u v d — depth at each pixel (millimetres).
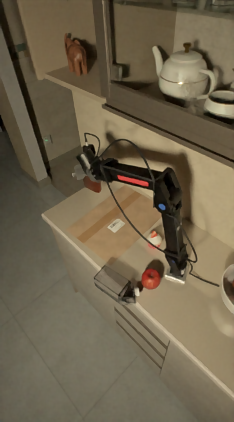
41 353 1662
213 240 1157
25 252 2209
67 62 974
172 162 1114
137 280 1033
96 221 1252
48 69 937
